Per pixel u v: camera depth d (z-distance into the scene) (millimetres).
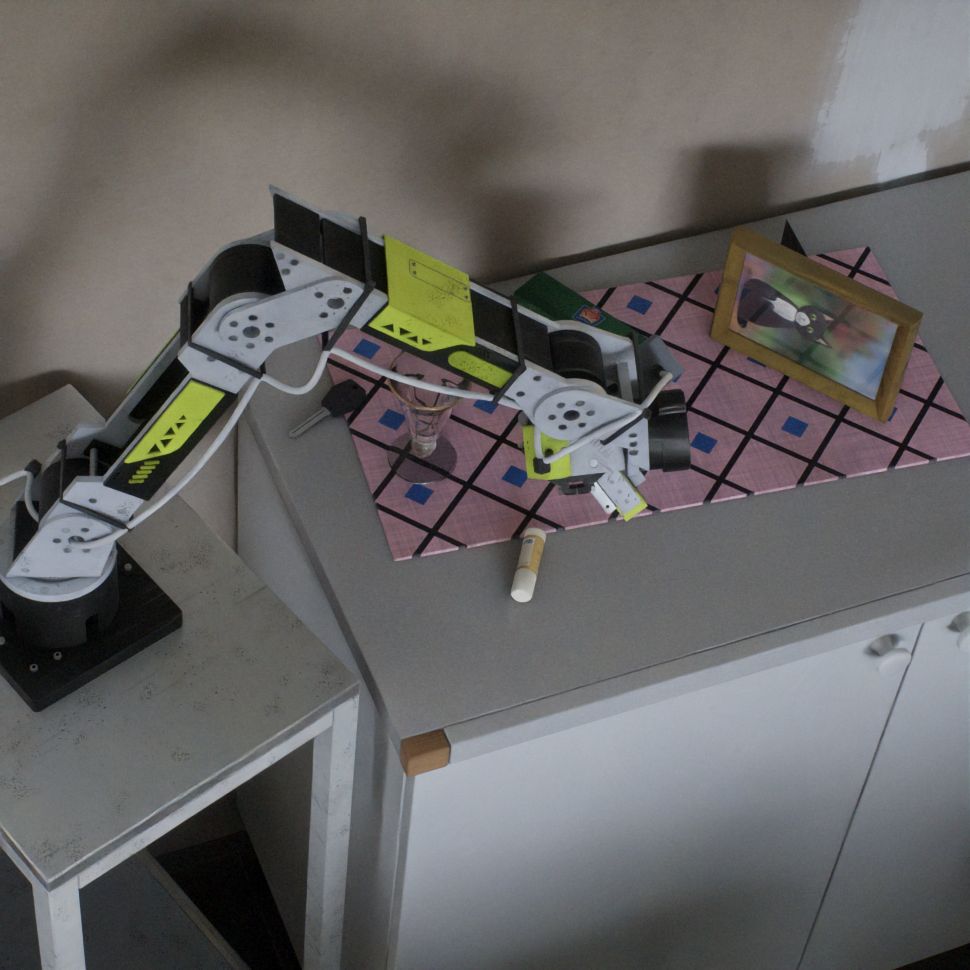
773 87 2204
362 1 1934
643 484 2081
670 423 1792
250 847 2798
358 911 2266
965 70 2293
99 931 2355
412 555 2010
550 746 1999
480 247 2211
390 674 1933
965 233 2325
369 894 2205
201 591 1960
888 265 2288
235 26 1902
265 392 2119
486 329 1708
